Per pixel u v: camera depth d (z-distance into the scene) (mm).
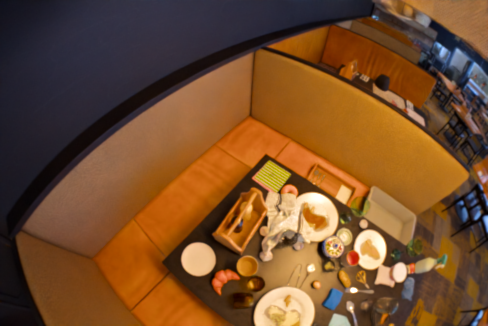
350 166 1404
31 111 419
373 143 1124
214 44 1100
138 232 1158
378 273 733
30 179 507
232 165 1522
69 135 644
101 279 844
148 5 609
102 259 998
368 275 748
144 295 901
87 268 792
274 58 1233
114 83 729
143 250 1086
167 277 995
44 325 198
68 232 720
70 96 565
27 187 496
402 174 1070
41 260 440
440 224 1524
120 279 939
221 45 1154
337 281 750
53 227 617
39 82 400
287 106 1452
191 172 1472
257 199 851
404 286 658
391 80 2143
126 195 1036
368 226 918
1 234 338
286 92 1365
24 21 193
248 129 1764
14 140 378
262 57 1287
